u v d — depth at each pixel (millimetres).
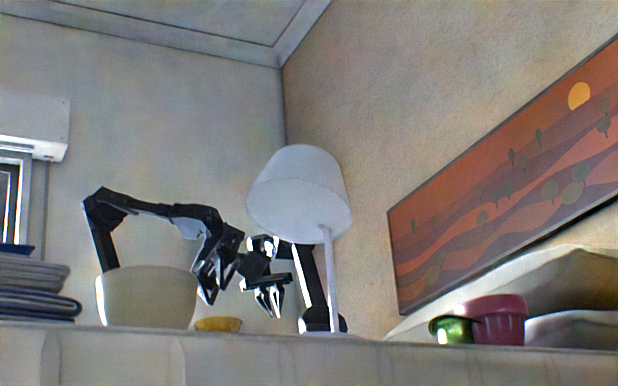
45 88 3692
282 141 4153
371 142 3344
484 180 2586
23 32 3757
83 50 3858
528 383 1317
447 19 2933
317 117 3849
